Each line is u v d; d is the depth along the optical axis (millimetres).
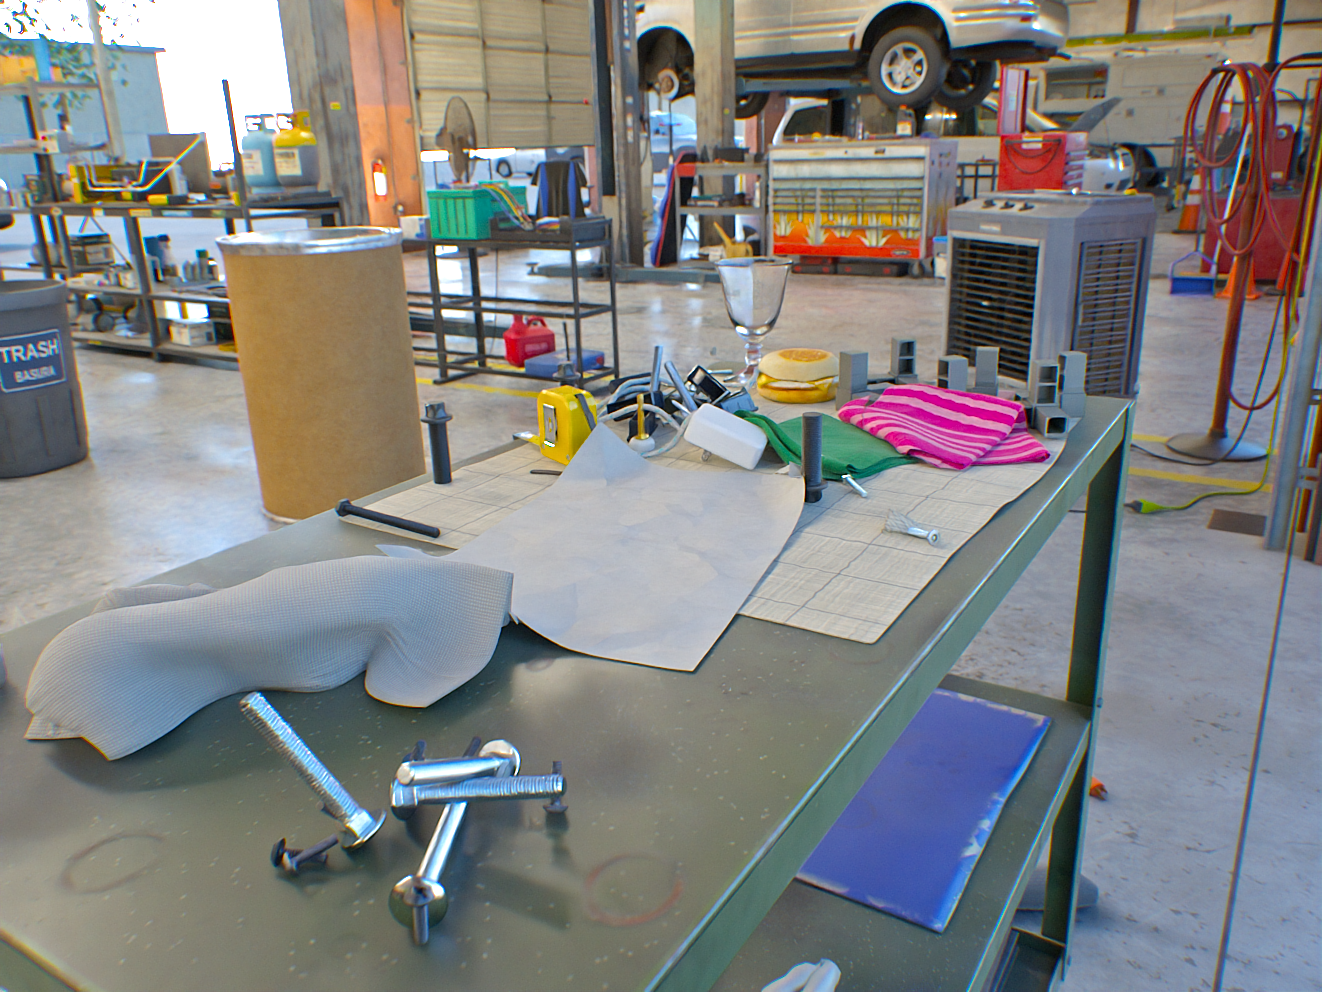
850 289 8253
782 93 12178
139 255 5946
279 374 3236
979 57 9987
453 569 584
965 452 898
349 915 393
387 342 3339
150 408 5047
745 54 10590
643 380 1141
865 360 1058
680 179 9814
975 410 978
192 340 6028
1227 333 3753
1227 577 2791
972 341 3861
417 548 753
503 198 5134
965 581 669
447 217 5087
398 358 3397
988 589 683
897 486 845
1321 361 5269
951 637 622
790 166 8973
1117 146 14847
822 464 871
